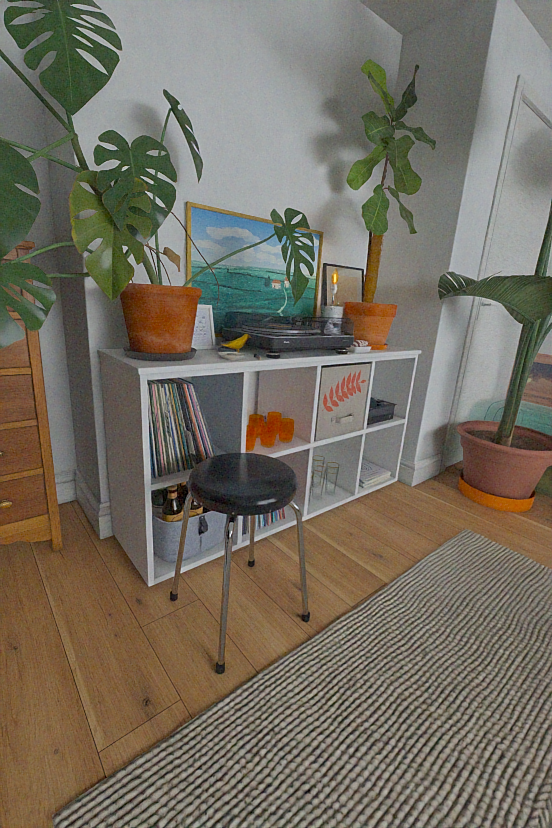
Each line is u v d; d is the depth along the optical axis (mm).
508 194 2049
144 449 1146
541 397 2375
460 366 2196
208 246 1528
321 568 1465
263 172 1607
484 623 1241
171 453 1256
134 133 1274
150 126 1298
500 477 1931
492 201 1958
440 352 2025
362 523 1783
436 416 2186
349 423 1763
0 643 1080
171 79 1301
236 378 1346
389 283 2132
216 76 1390
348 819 749
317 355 1535
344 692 998
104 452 1488
